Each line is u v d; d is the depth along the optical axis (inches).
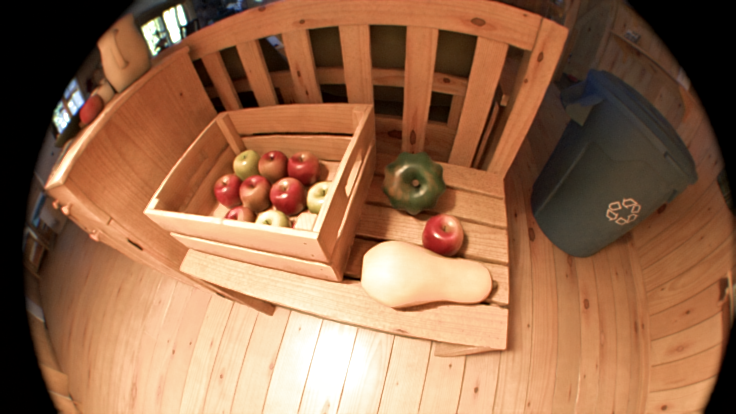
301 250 11.91
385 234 18.02
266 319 33.19
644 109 12.65
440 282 13.10
